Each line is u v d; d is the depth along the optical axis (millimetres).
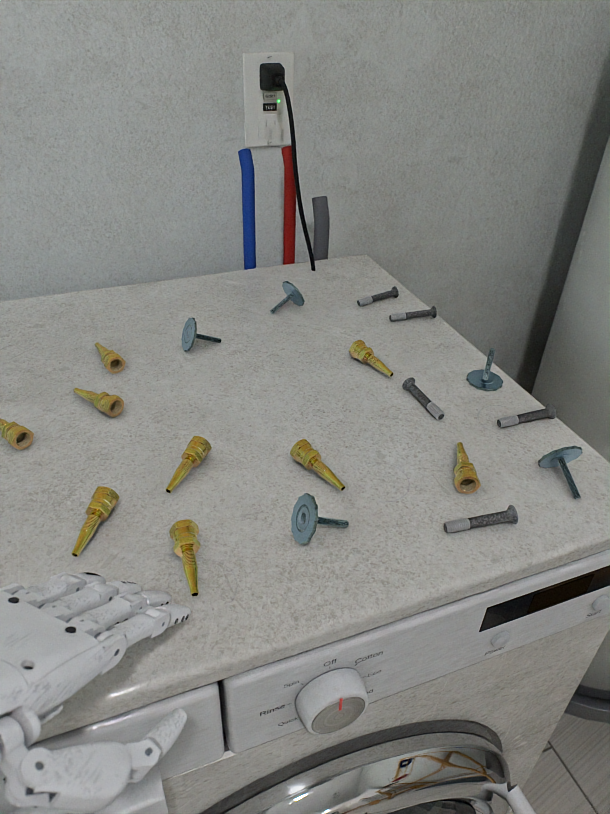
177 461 539
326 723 435
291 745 490
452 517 494
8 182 776
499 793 614
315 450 528
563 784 1126
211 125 825
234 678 405
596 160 1090
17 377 636
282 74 785
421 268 1084
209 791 484
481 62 912
